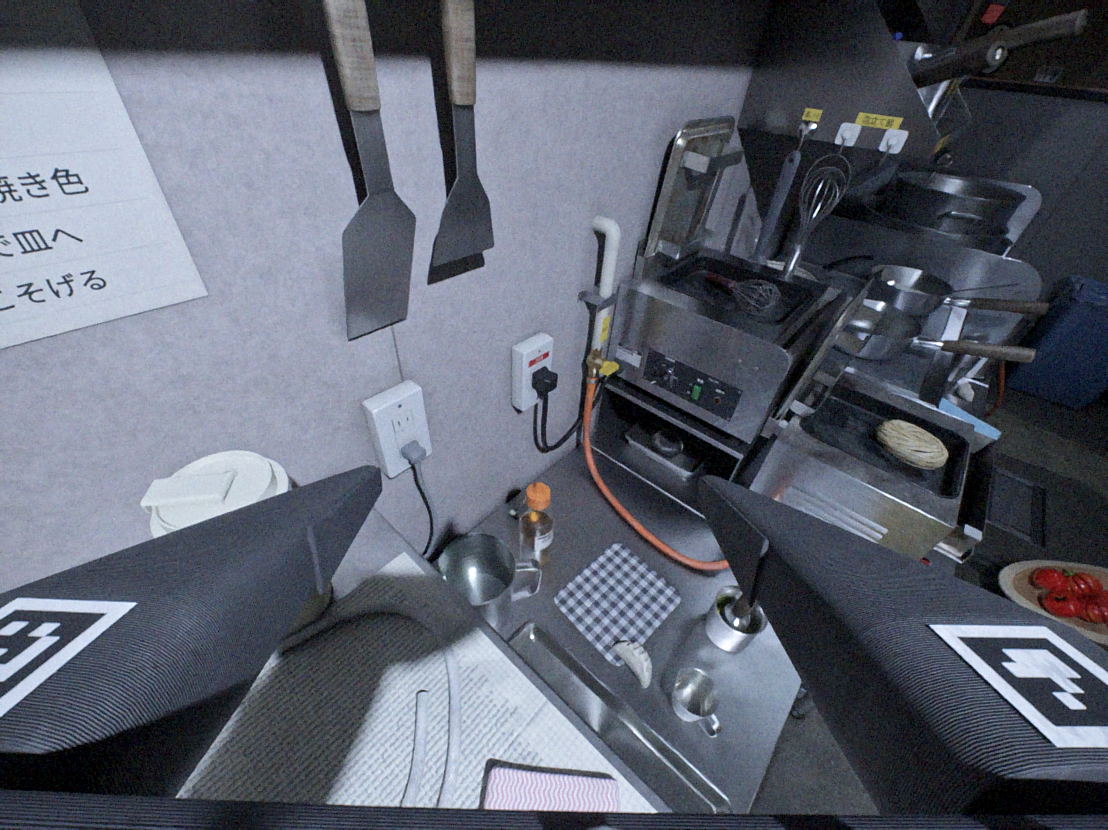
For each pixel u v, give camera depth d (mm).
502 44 449
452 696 371
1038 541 1532
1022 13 2565
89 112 268
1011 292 1247
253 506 99
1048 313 2153
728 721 649
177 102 296
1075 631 66
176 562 75
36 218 272
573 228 674
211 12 287
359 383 517
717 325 756
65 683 52
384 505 652
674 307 796
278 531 89
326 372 478
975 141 2138
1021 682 56
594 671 692
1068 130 1934
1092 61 2481
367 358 509
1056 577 1268
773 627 91
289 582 86
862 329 1174
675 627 752
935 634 64
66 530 365
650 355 880
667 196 785
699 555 861
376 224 385
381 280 439
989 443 838
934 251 1319
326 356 469
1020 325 1342
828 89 790
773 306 836
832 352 1085
